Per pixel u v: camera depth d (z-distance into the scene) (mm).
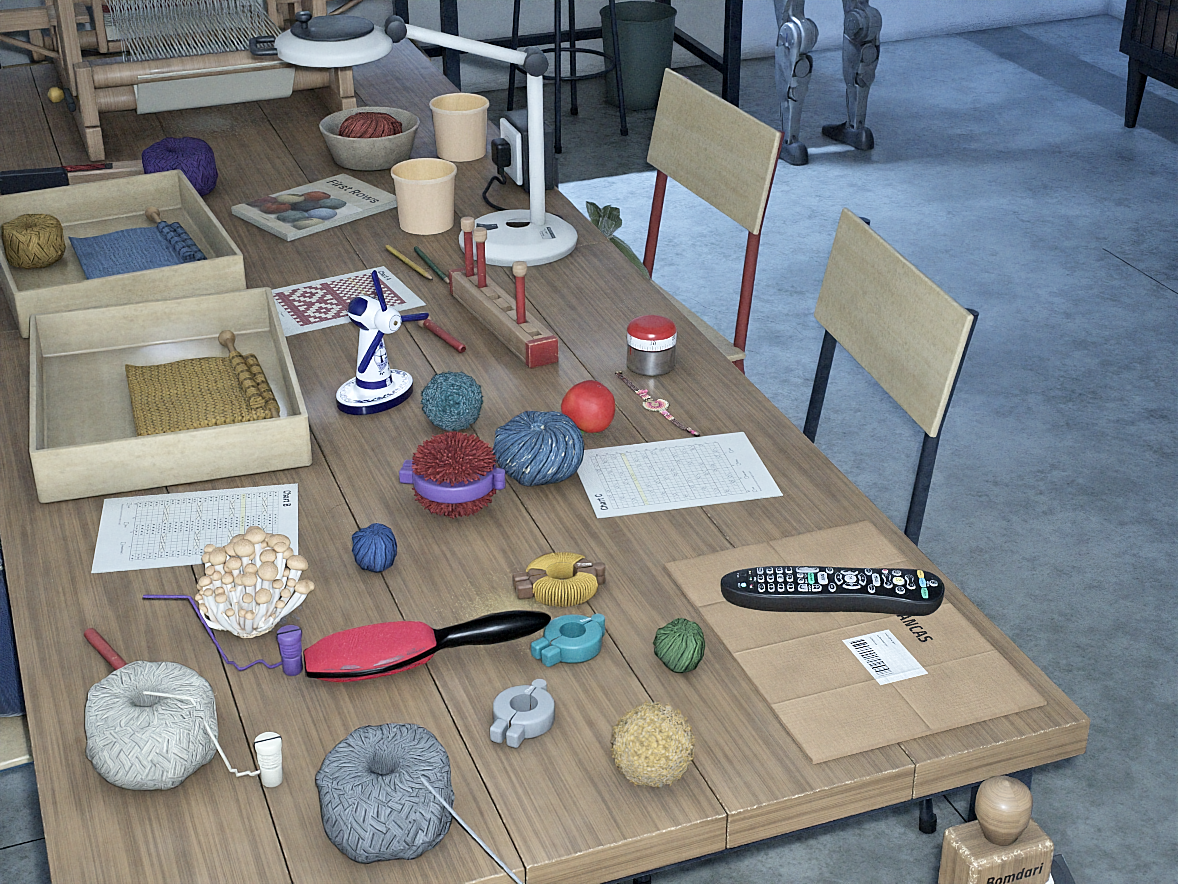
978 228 4526
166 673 1532
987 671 1634
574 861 1431
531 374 2186
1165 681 2839
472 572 1794
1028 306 4104
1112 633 2956
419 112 3080
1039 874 1273
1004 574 3114
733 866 2470
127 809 1481
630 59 5293
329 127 2869
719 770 1518
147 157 2696
